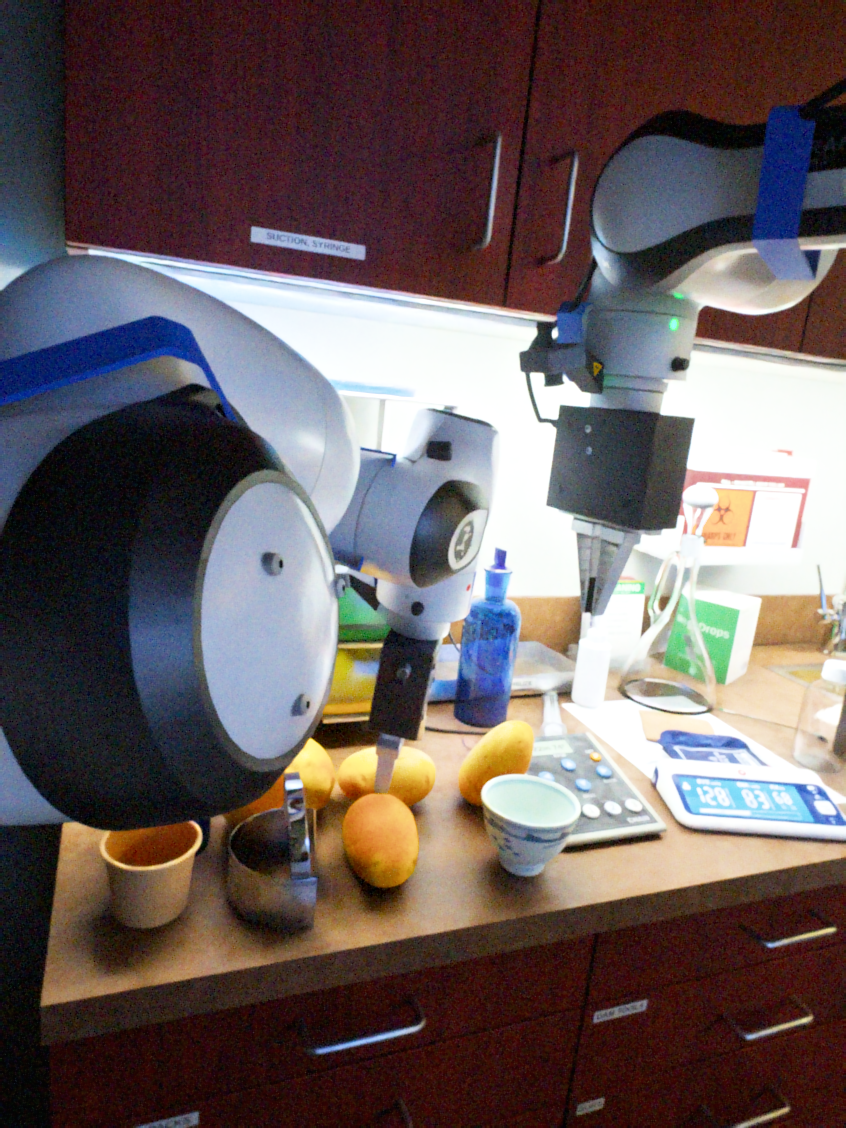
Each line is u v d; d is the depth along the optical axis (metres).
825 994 0.860
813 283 0.507
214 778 0.165
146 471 0.159
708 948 0.766
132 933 0.562
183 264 0.678
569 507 0.639
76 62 0.596
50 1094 0.542
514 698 1.078
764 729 1.059
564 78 0.738
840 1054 0.902
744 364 1.163
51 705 0.148
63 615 0.147
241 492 0.172
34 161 0.874
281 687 0.173
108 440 0.168
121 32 0.602
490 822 0.663
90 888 0.605
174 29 0.614
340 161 0.684
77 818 0.168
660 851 0.737
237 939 0.566
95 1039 0.544
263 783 0.183
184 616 0.152
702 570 1.385
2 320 0.243
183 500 0.159
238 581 0.162
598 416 0.608
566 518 1.252
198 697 0.155
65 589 0.147
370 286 0.720
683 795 0.808
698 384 1.281
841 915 0.834
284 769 0.191
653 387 0.583
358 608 0.981
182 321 0.251
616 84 0.759
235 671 0.161
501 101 0.722
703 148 0.415
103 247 0.635
